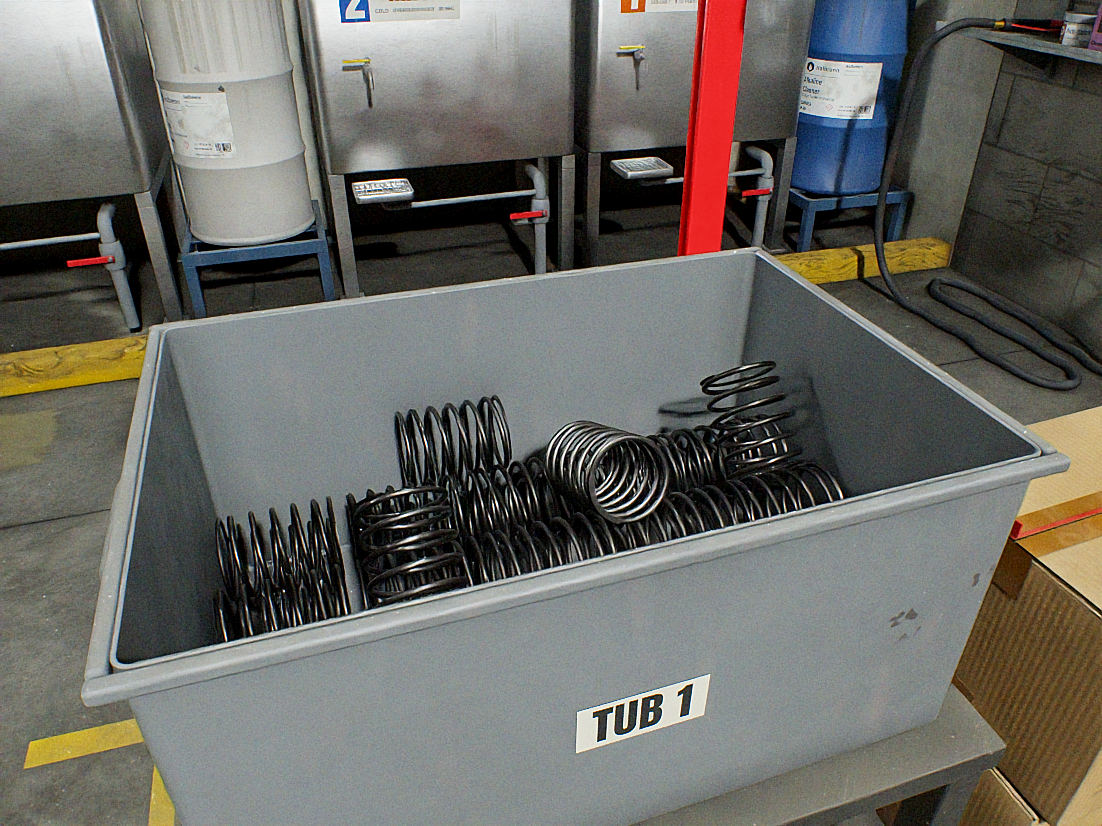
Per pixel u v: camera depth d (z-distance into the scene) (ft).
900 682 2.197
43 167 6.412
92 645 1.383
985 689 2.722
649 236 9.409
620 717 1.855
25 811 3.439
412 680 1.576
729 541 1.620
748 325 3.072
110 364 6.479
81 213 8.683
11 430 5.946
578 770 1.913
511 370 2.873
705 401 3.239
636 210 10.194
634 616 1.692
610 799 2.023
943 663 2.222
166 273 7.158
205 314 7.549
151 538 1.777
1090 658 2.308
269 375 2.589
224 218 7.279
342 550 3.016
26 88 6.105
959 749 2.322
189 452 2.455
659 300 2.925
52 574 4.675
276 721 1.515
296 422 2.705
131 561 1.578
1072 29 6.002
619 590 1.636
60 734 3.768
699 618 1.766
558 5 6.988
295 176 7.459
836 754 2.288
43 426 5.994
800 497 2.850
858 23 7.869
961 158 8.243
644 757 1.975
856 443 2.560
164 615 1.768
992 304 7.826
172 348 2.433
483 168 9.792
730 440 3.258
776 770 2.222
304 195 7.655
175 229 8.601
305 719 1.537
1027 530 2.536
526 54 7.117
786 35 7.750
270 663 1.386
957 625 2.142
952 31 6.709
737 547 1.625
